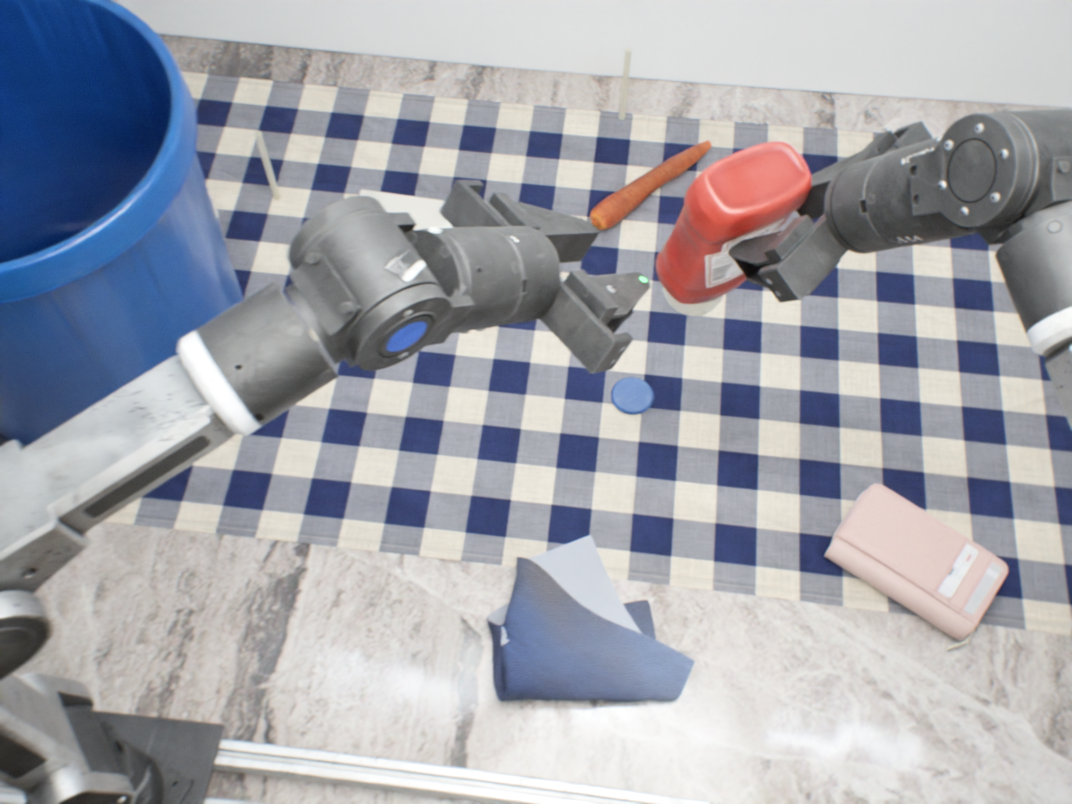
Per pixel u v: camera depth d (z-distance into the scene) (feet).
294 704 3.240
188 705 3.243
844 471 3.584
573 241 2.485
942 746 3.175
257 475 3.592
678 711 3.222
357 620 3.359
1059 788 3.123
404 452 3.628
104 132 3.485
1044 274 1.935
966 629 3.252
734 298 3.912
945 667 3.282
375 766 3.090
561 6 4.181
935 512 3.514
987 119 1.971
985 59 4.168
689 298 2.885
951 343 3.814
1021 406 3.694
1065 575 3.413
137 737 3.116
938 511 3.515
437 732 3.198
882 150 2.511
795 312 3.881
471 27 4.315
